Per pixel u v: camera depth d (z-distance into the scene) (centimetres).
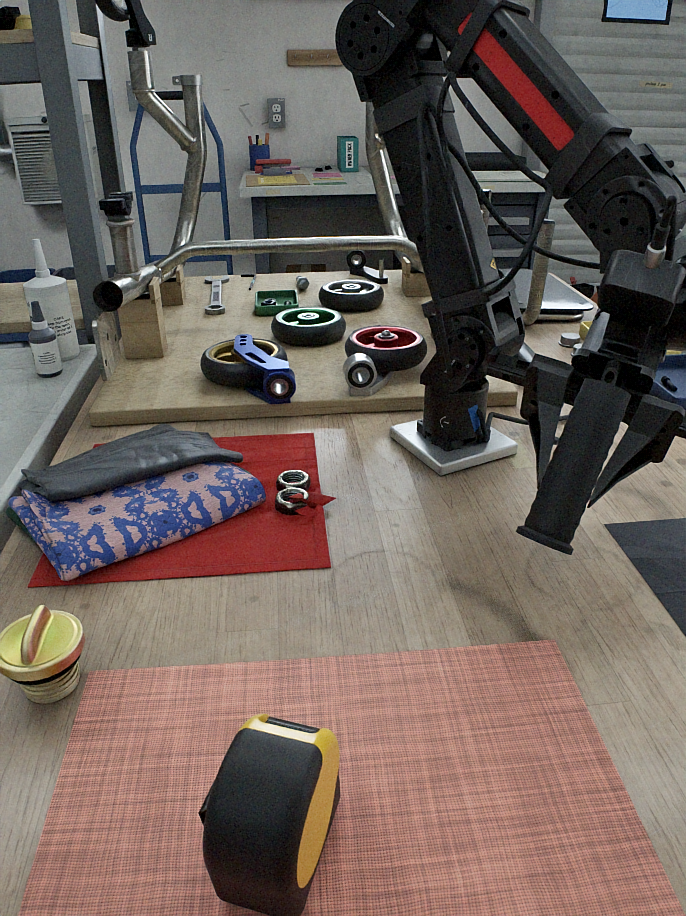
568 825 33.1
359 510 58.4
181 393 75.8
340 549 53.6
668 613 46.7
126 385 78.0
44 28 80.9
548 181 49.8
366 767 36.2
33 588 49.5
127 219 73.3
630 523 56.2
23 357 91.5
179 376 80.2
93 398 79.3
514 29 47.1
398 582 50.0
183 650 44.1
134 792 34.9
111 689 41.0
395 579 50.3
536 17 270.8
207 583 50.0
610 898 29.9
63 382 83.6
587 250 318.6
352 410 74.9
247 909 29.7
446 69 50.8
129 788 35.1
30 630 38.3
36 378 84.9
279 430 71.6
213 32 265.3
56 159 88.5
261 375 75.1
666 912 29.2
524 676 41.8
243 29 265.9
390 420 73.6
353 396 74.7
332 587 49.6
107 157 111.6
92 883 30.6
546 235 91.9
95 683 41.4
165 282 103.6
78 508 54.3
